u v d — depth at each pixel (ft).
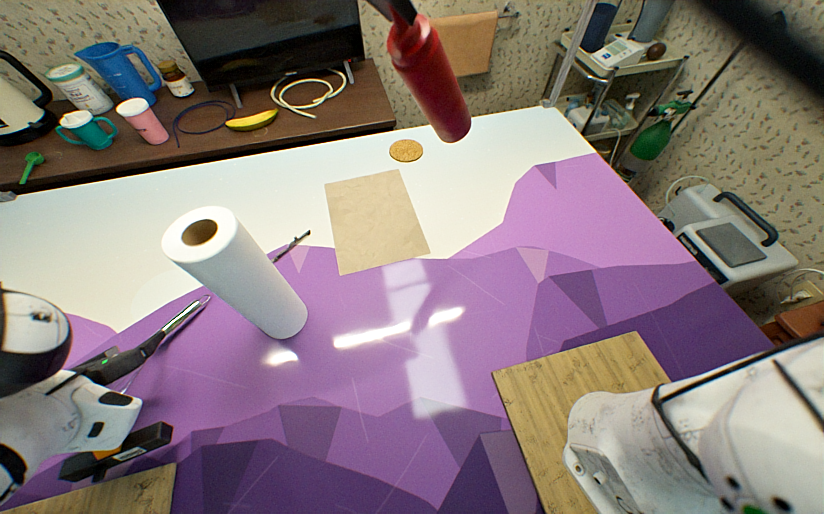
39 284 2.137
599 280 2.085
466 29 3.823
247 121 3.059
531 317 1.946
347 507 1.441
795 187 3.298
